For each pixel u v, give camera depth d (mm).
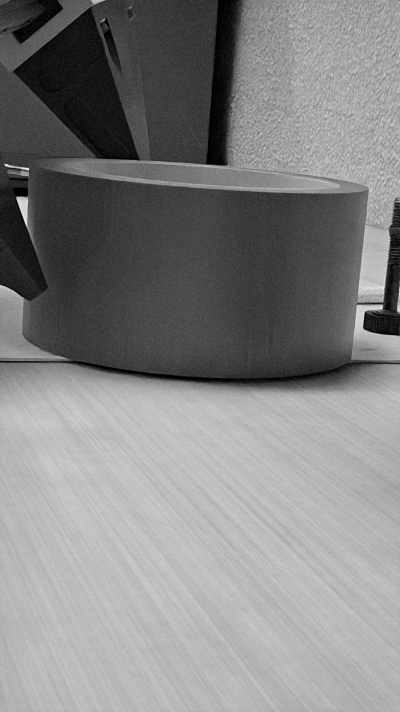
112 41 438
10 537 228
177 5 1114
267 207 351
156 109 1128
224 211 348
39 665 180
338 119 951
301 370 369
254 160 1117
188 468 277
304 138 1012
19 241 350
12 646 185
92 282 359
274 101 1073
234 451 293
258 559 227
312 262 363
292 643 193
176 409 326
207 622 199
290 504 258
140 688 176
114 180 351
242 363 359
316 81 990
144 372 365
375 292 506
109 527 237
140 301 354
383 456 298
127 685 176
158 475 271
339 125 949
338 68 952
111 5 441
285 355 364
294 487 270
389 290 446
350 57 932
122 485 262
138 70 454
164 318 354
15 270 350
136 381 353
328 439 309
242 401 340
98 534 233
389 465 291
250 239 351
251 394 349
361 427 323
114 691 174
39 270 358
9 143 1095
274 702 175
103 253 356
